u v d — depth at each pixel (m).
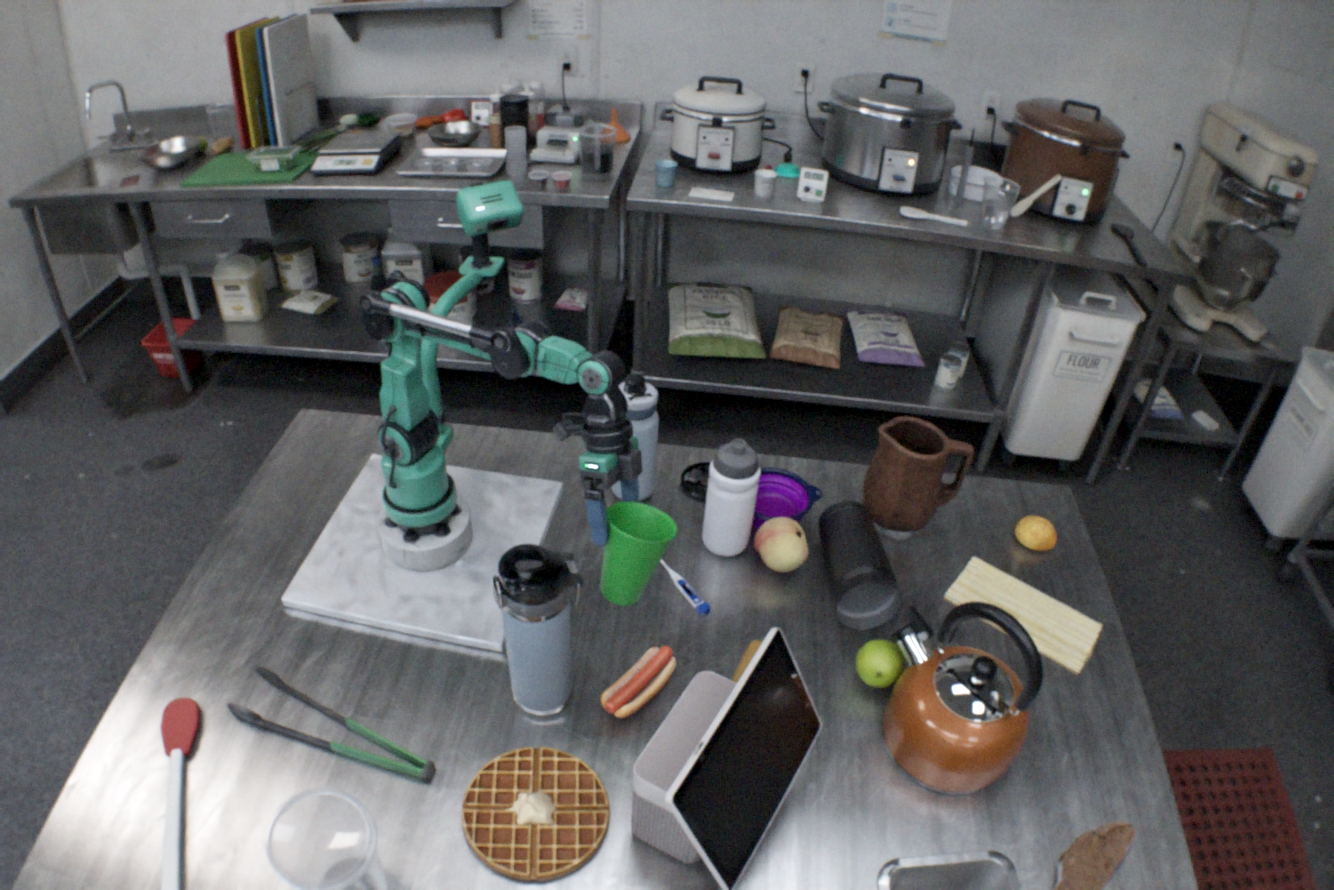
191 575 1.181
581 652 1.120
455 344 0.949
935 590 1.229
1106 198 2.396
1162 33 2.386
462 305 2.850
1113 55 2.480
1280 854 1.600
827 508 1.268
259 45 2.457
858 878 0.865
